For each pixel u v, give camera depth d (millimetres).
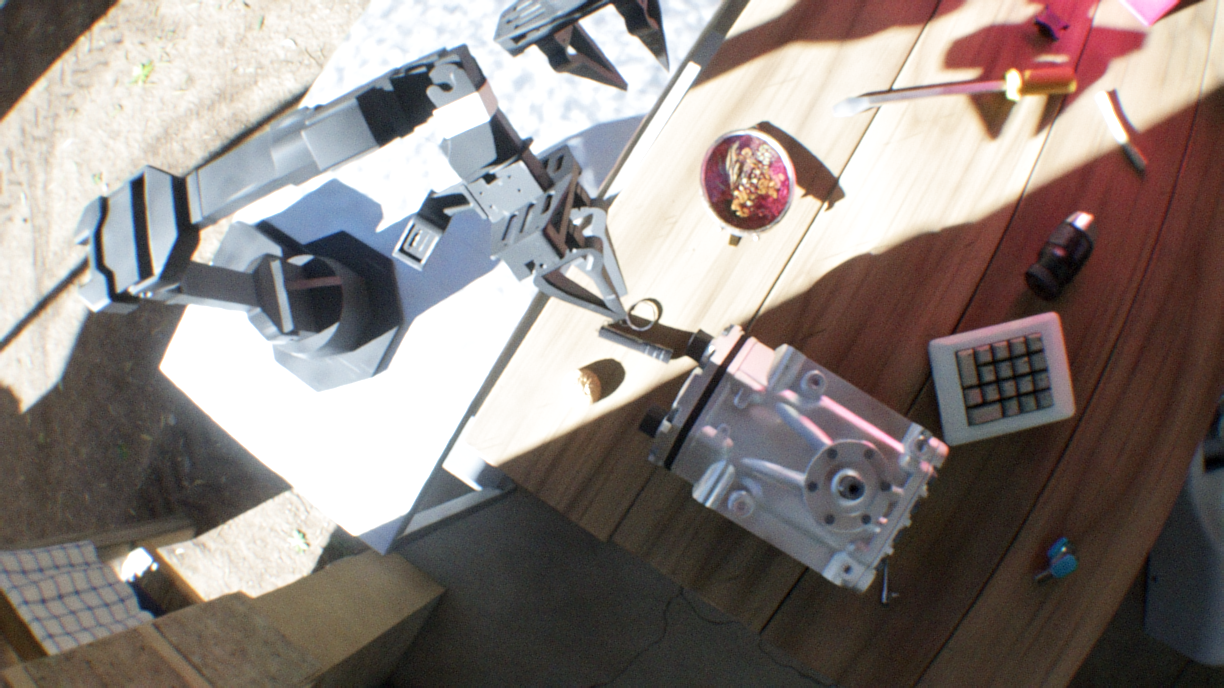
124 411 1743
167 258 483
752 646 1464
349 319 866
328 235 937
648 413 658
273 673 901
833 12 742
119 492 1730
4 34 2025
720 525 719
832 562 574
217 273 683
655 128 1324
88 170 1840
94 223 496
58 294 1823
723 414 598
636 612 1506
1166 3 617
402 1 962
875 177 722
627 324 749
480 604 1555
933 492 690
